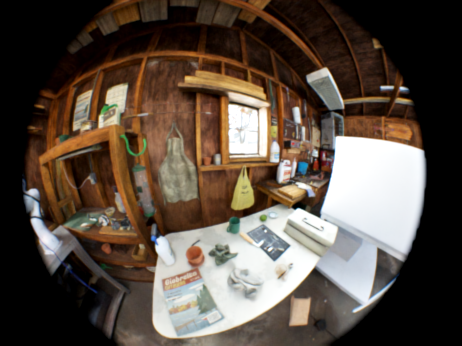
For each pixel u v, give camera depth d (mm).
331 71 616
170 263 336
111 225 345
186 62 644
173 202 892
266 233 567
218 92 744
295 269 281
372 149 184
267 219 713
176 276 282
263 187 1034
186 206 1017
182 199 933
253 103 996
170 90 691
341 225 383
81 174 436
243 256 420
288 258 355
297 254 361
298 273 255
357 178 302
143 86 570
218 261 384
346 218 351
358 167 294
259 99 855
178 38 481
